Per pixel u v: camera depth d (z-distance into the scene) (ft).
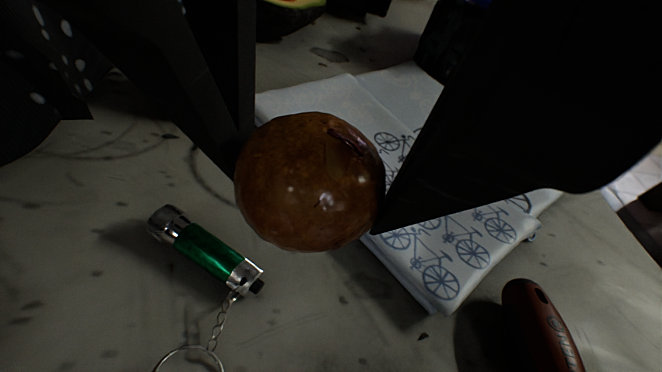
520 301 0.619
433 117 0.310
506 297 0.642
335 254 0.664
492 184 0.237
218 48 0.332
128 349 0.485
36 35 0.617
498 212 0.765
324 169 0.302
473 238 0.701
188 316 0.528
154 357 0.485
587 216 0.952
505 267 0.758
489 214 0.756
